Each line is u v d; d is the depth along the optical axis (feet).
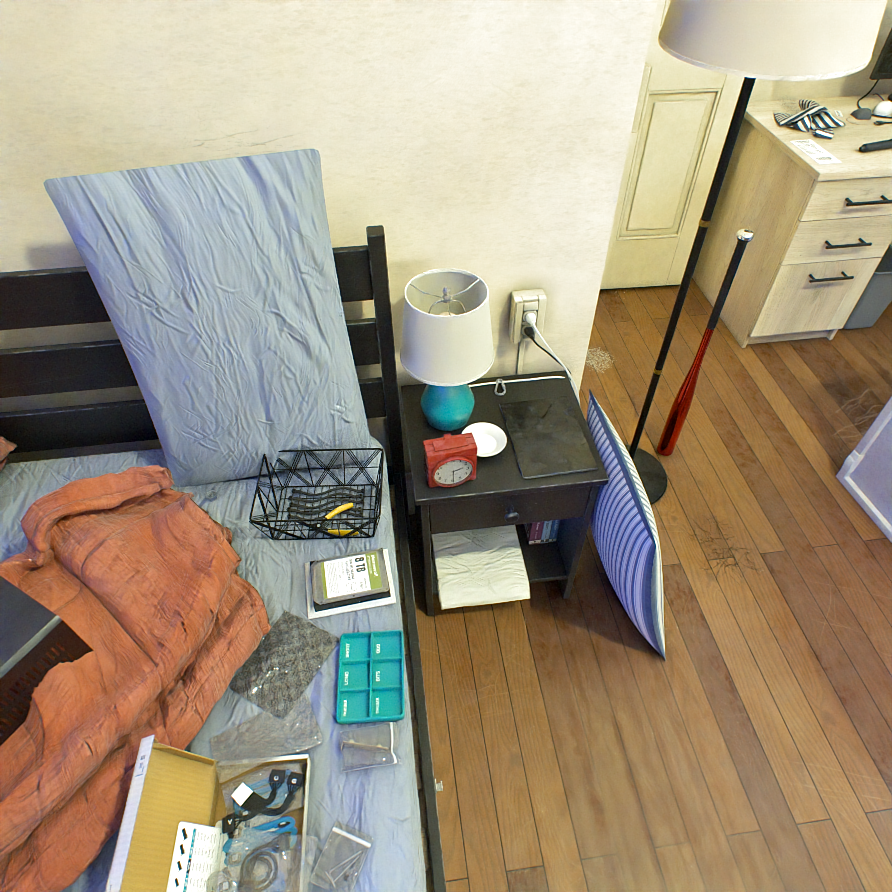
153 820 2.902
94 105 3.584
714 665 5.612
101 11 3.275
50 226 4.050
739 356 8.463
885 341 8.662
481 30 3.568
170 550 3.732
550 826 4.779
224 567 3.678
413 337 4.279
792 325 8.317
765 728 5.249
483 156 4.093
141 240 3.565
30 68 3.415
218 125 3.747
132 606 3.454
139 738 3.258
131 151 3.788
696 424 7.615
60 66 3.426
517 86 3.810
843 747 5.146
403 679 3.653
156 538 3.794
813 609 5.972
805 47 3.428
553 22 3.587
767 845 4.689
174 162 3.866
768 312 8.095
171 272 3.649
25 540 4.380
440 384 4.412
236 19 3.377
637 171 8.215
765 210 7.760
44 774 2.895
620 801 4.890
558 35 3.638
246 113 3.720
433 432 5.008
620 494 4.534
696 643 5.751
